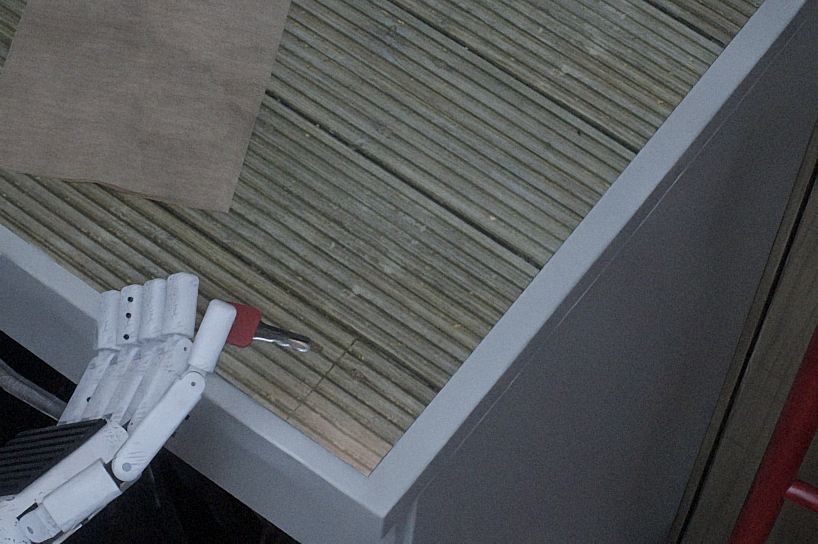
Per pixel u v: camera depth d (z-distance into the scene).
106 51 1.191
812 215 1.572
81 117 1.171
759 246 1.572
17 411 2.141
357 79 1.195
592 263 1.149
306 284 1.129
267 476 1.180
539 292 1.137
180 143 1.164
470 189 1.163
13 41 1.194
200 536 1.789
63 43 1.192
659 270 1.308
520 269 1.139
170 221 1.144
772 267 1.648
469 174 1.168
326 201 1.155
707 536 2.009
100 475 0.948
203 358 0.951
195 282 1.045
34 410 1.899
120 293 1.090
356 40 1.209
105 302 1.089
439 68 1.202
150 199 1.150
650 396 1.528
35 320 1.231
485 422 1.141
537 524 1.432
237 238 1.141
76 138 1.164
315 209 1.152
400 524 1.126
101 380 1.064
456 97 1.192
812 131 1.505
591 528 1.632
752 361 1.756
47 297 1.137
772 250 1.633
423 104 1.189
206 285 1.126
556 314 1.142
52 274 1.129
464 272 1.137
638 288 1.285
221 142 1.165
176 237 1.139
